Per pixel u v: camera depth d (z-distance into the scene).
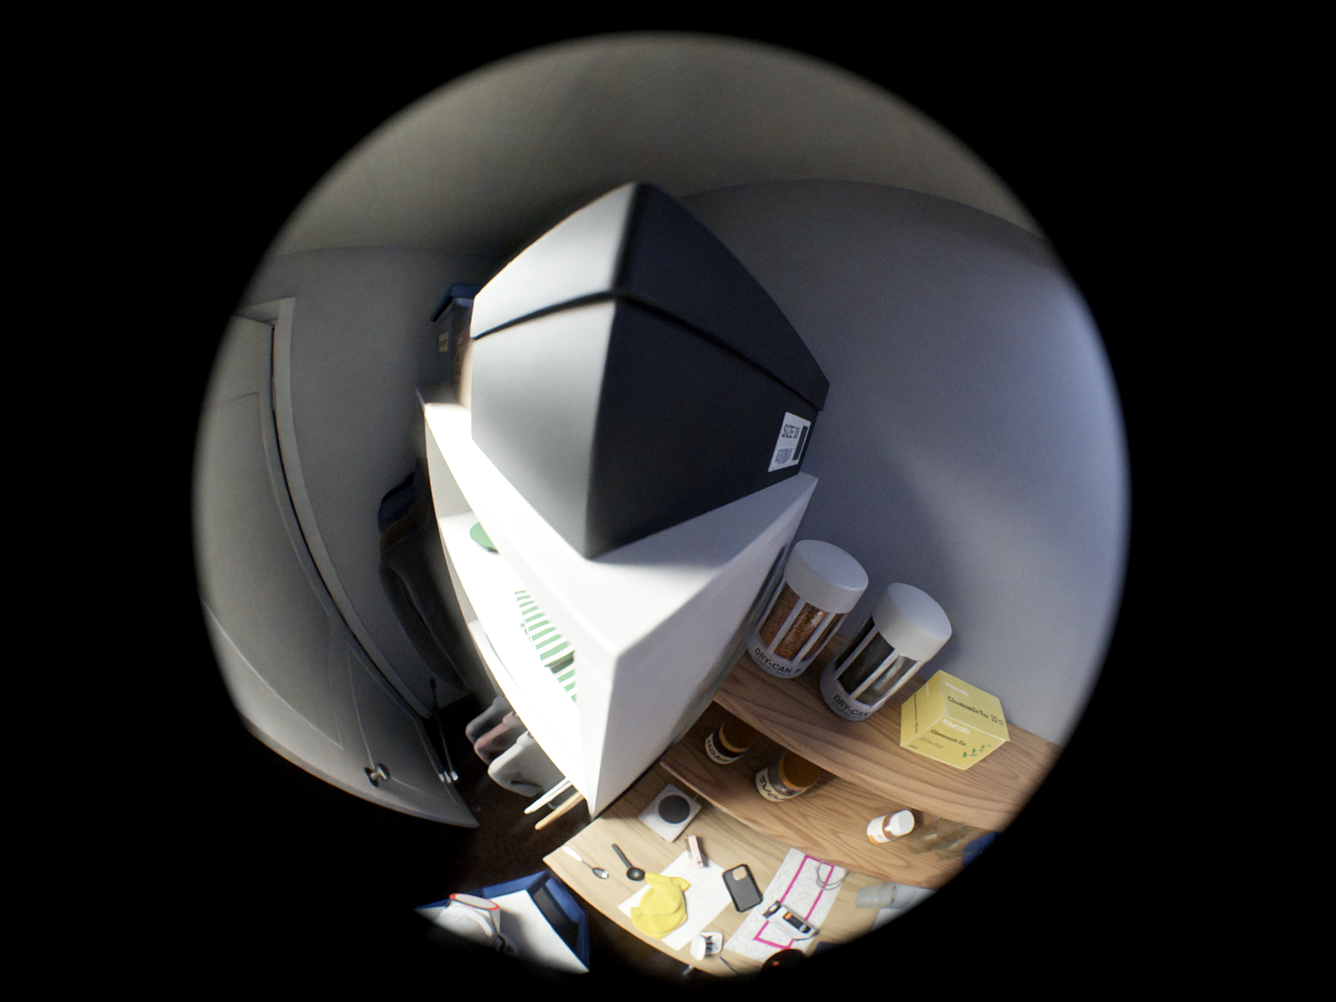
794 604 0.240
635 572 0.093
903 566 0.269
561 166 0.231
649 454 0.094
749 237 0.289
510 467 0.129
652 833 0.416
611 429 0.076
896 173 0.097
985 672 0.174
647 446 0.091
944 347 0.181
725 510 0.160
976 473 0.188
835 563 0.227
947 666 0.222
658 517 0.115
